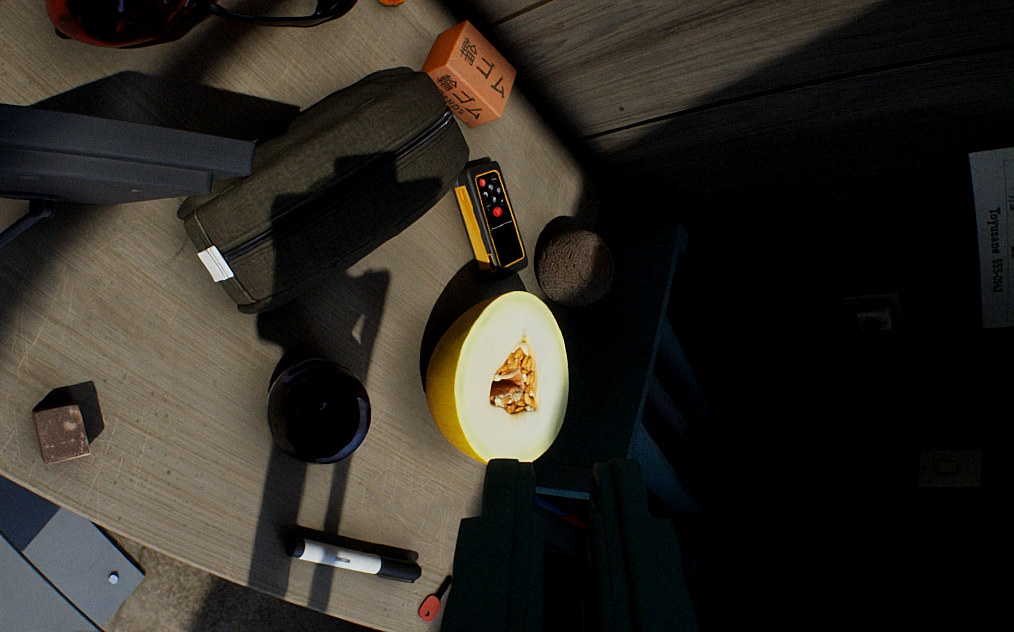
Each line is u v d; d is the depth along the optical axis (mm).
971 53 465
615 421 681
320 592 475
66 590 898
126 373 378
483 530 118
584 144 784
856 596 897
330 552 469
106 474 359
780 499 1089
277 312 473
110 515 357
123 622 981
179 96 415
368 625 507
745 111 648
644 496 129
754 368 1137
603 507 125
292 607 1271
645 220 875
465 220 628
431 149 417
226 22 444
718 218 818
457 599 101
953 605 777
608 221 907
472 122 639
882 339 915
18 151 174
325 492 491
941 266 727
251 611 1195
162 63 404
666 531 116
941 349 876
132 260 386
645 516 121
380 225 397
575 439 701
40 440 310
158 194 251
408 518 552
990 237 637
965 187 601
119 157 196
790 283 885
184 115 418
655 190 815
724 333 1061
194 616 1096
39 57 331
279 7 482
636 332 731
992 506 817
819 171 680
